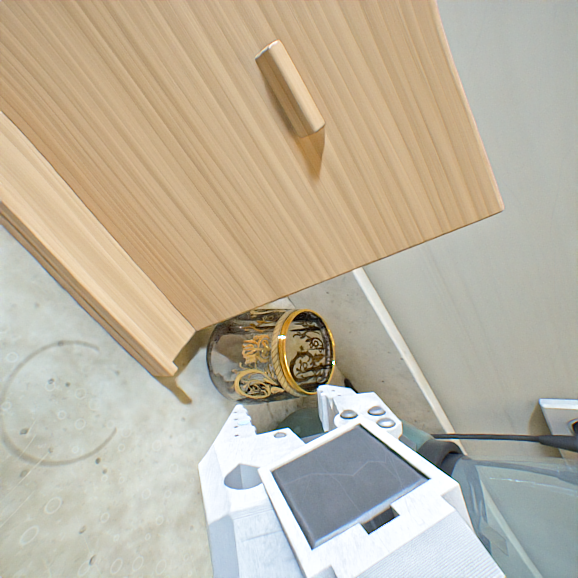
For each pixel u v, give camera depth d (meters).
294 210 0.246
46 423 0.243
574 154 0.262
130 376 0.293
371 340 0.445
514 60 0.242
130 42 0.205
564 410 0.411
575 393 0.402
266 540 0.093
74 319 0.269
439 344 0.436
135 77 0.215
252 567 0.093
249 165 0.234
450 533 0.058
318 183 0.233
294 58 0.196
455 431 0.535
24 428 0.234
